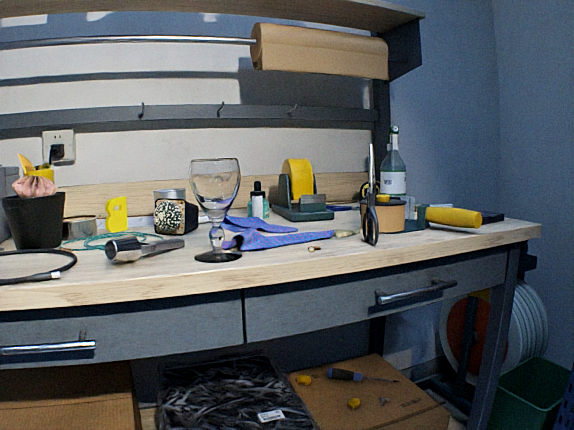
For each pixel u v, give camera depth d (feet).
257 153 3.657
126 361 3.024
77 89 3.018
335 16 3.200
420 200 4.405
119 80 3.133
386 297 1.885
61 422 2.126
